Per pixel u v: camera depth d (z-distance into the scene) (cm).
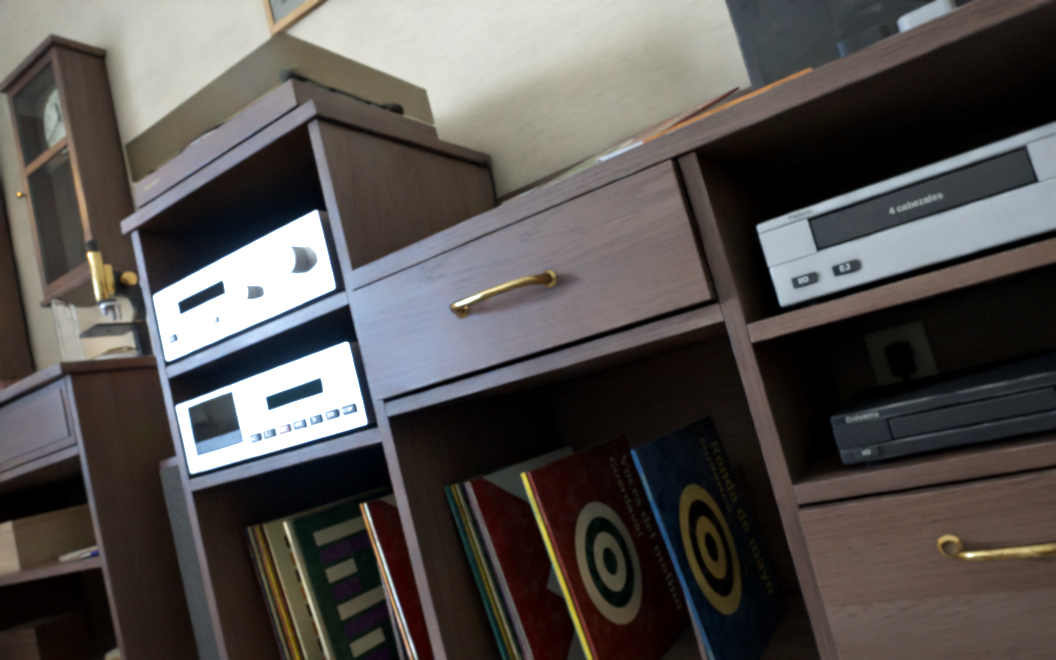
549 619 105.7
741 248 81.9
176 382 125.3
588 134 132.7
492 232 88.2
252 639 124.1
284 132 105.4
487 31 142.7
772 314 86.3
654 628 103.8
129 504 147.2
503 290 81.5
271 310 109.9
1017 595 61.6
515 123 140.4
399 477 98.5
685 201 75.8
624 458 117.0
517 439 124.5
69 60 199.9
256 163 112.9
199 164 117.9
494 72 142.3
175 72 193.1
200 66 187.6
